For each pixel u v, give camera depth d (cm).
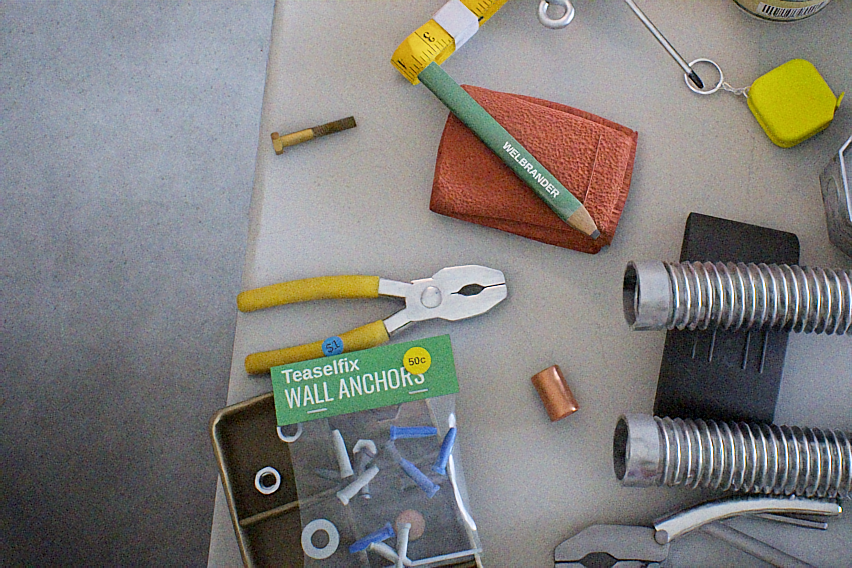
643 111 85.2
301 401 75.7
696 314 73.6
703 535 77.3
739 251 79.3
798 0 82.9
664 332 80.9
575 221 79.7
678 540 77.2
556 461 78.5
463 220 82.4
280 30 86.6
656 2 87.5
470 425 79.0
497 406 79.4
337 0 87.2
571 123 82.1
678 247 82.5
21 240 157.6
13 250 157.2
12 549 147.0
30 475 149.4
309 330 80.6
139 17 166.5
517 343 80.6
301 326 80.7
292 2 87.1
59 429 151.0
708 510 76.4
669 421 74.7
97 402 152.0
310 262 81.9
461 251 82.2
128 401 152.1
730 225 80.6
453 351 80.3
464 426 79.0
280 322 80.7
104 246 157.5
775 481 74.3
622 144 81.9
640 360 80.4
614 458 76.1
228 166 160.7
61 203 159.0
